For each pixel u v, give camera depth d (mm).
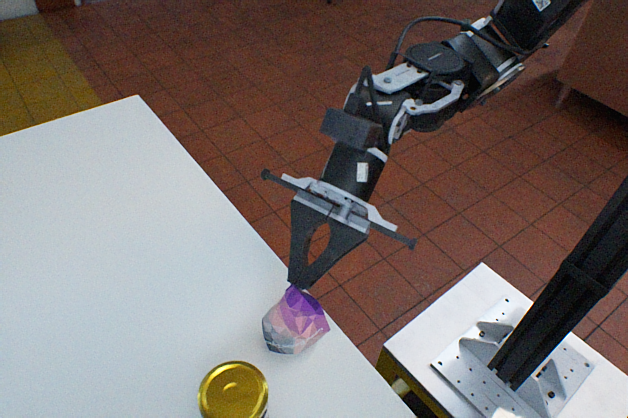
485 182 1911
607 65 2042
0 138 814
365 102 447
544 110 2335
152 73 2343
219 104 2184
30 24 2637
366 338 1376
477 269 983
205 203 734
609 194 1909
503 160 2022
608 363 847
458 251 1638
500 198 1848
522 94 2431
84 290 608
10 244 653
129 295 607
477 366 816
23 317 575
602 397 800
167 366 543
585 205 1851
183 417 504
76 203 716
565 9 472
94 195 731
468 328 869
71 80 2253
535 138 2156
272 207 1732
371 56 2615
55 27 2630
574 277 591
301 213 466
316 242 1626
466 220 1749
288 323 487
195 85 2288
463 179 1915
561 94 2306
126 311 591
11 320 571
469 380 797
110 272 631
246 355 560
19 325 567
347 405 525
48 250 650
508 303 915
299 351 512
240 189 1788
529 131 2193
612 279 552
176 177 772
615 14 1936
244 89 2289
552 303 640
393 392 539
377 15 3020
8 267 626
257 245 681
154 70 2364
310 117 2156
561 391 775
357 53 2630
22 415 494
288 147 1989
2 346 547
